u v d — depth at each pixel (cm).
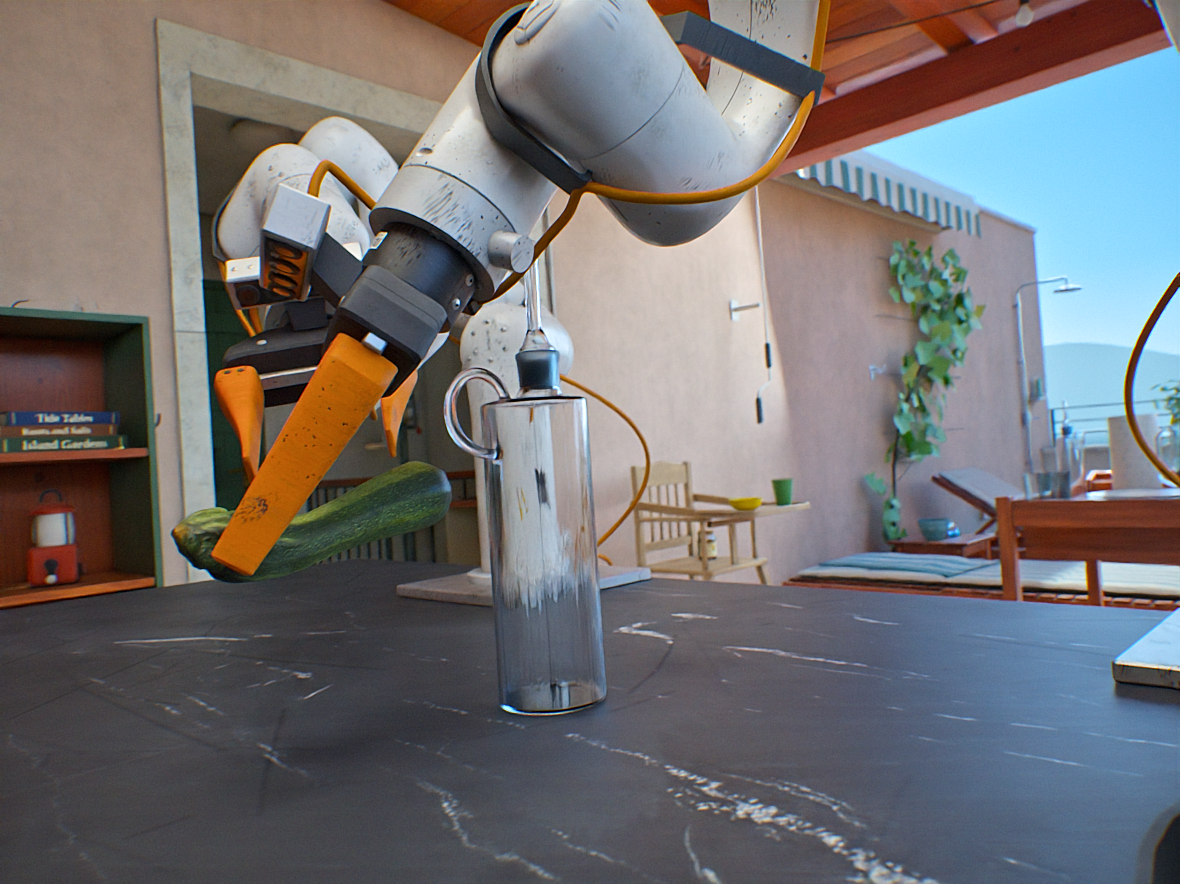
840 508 467.6
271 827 35.4
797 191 457.0
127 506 204.4
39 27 209.5
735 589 87.0
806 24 44.2
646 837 32.1
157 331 224.0
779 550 422.9
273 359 57.7
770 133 44.4
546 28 37.4
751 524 322.2
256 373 56.8
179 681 62.9
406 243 42.1
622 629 70.8
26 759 46.8
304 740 46.7
